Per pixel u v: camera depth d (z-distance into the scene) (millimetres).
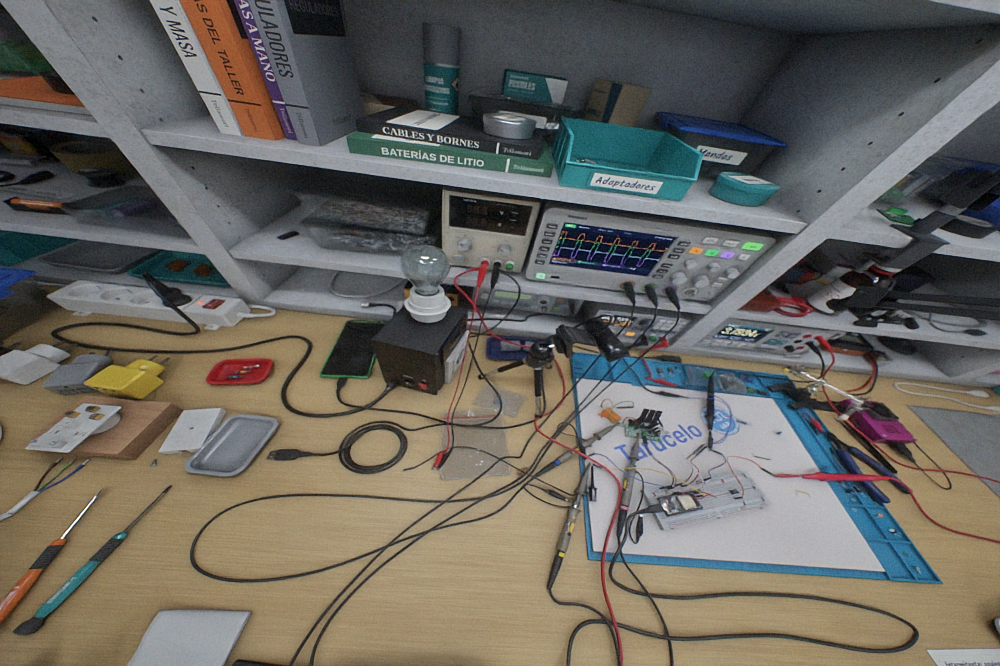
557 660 308
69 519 340
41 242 611
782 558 393
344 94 415
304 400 478
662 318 592
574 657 311
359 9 484
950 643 356
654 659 317
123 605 299
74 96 380
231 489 380
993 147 589
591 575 361
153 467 387
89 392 442
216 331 555
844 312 597
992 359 636
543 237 459
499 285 530
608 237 455
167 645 278
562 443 479
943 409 637
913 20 301
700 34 486
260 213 550
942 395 671
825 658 333
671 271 499
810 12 336
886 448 548
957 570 415
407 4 477
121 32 323
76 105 357
